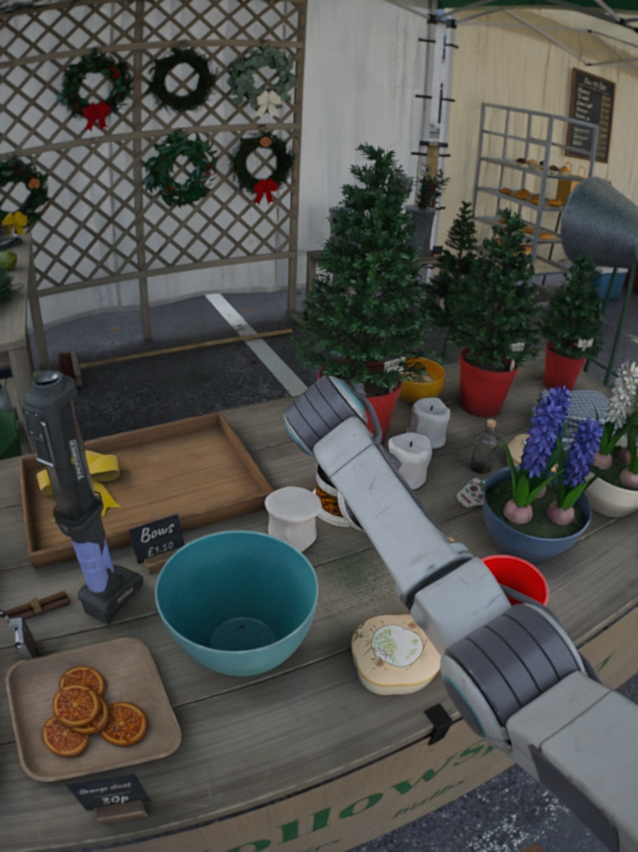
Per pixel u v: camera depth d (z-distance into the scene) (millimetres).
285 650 566
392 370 935
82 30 2054
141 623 691
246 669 563
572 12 3073
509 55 3261
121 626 682
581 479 744
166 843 474
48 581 731
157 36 2247
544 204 3402
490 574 411
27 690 565
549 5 2197
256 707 599
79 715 537
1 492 883
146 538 758
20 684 570
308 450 555
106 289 2982
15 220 2323
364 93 3018
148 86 2350
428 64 3033
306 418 546
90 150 2418
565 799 261
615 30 3259
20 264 1552
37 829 412
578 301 1146
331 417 542
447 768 733
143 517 858
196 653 550
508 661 341
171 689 609
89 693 565
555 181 4043
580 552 830
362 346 963
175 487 925
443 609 400
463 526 884
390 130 3226
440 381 1149
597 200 2243
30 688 569
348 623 716
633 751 228
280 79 2606
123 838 436
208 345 3047
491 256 1077
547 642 343
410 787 699
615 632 765
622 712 260
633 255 2174
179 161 2797
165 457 993
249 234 3062
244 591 710
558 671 332
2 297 1253
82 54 2121
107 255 2748
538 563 805
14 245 1749
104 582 668
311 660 663
